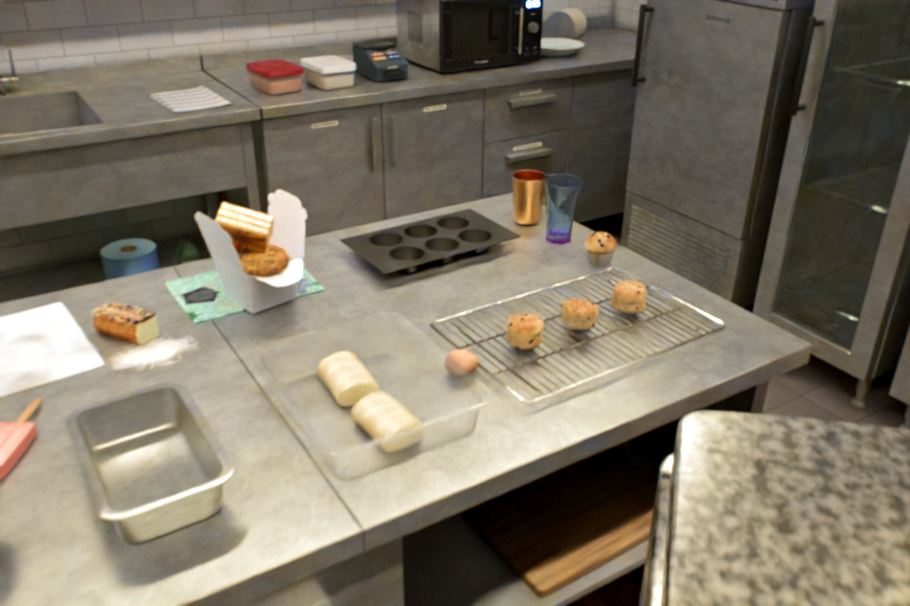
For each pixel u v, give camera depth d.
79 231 3.339
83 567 0.967
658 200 3.284
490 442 1.188
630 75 3.690
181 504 1.000
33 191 2.564
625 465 1.764
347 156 3.092
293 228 1.536
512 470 1.139
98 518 1.040
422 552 1.563
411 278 1.660
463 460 1.151
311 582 1.059
